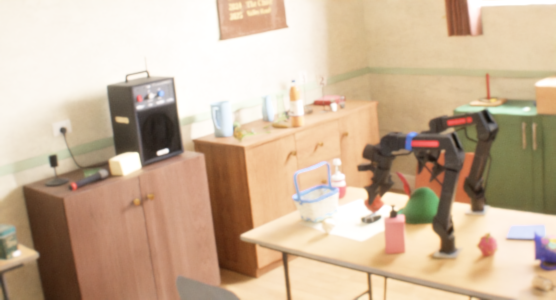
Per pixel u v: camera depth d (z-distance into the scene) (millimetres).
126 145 3984
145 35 4355
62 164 3971
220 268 4644
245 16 4906
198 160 4063
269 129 4640
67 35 3975
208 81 4718
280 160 4506
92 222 3577
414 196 3071
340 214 3268
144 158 3943
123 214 3711
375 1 5747
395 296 3974
